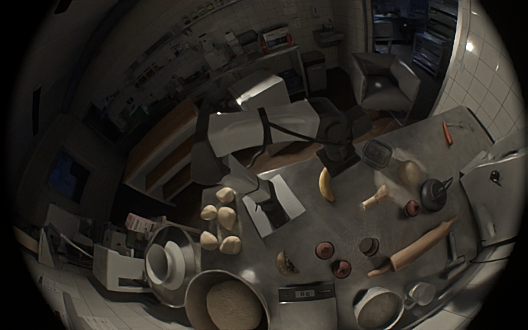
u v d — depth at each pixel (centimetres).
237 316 30.0
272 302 37.2
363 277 32.7
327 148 32.4
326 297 31.5
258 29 180.0
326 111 23.8
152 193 159.4
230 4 131.9
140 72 186.9
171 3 115.2
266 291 40.3
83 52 77.5
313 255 43.4
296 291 35.7
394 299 20.3
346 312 27.3
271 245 50.1
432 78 156.8
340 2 124.0
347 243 41.6
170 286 50.2
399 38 241.6
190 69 209.4
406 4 186.0
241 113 24.2
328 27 179.4
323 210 51.2
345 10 127.6
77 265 43.3
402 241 33.3
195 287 38.6
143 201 229.2
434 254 23.8
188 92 183.2
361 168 54.2
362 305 22.6
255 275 45.0
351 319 24.9
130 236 98.1
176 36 156.6
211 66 186.9
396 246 33.5
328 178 54.5
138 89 188.7
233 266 49.1
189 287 36.8
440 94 64.0
